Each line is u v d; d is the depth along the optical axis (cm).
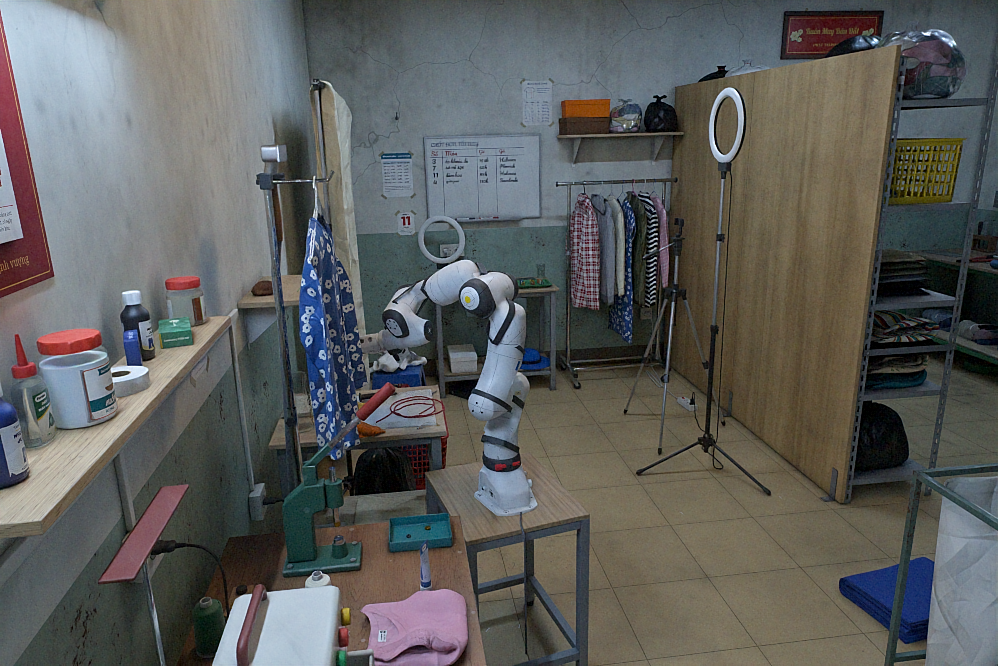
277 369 284.2
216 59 215.4
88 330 100.0
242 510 212.7
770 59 502.4
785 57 501.7
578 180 506.6
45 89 107.4
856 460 338.4
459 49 471.9
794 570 285.9
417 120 480.3
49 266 104.7
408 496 291.6
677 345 520.9
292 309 332.3
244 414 217.6
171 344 135.1
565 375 524.8
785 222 366.0
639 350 549.1
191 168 181.5
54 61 110.8
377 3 457.5
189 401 167.8
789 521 321.7
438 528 181.2
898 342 346.2
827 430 340.5
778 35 498.7
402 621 144.4
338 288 192.3
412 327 231.7
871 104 295.4
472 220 497.3
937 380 494.9
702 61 496.2
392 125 478.9
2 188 91.4
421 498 289.7
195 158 185.7
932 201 307.3
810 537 308.7
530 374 489.8
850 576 269.2
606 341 543.2
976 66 524.9
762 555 296.5
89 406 97.1
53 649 99.7
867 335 329.5
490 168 494.7
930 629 213.2
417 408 263.2
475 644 139.9
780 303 375.6
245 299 226.8
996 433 407.9
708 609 263.9
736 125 411.6
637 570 288.4
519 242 512.8
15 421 80.9
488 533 203.0
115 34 136.4
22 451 82.0
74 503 105.5
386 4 458.4
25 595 93.5
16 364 90.5
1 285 91.9
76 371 95.2
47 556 99.5
